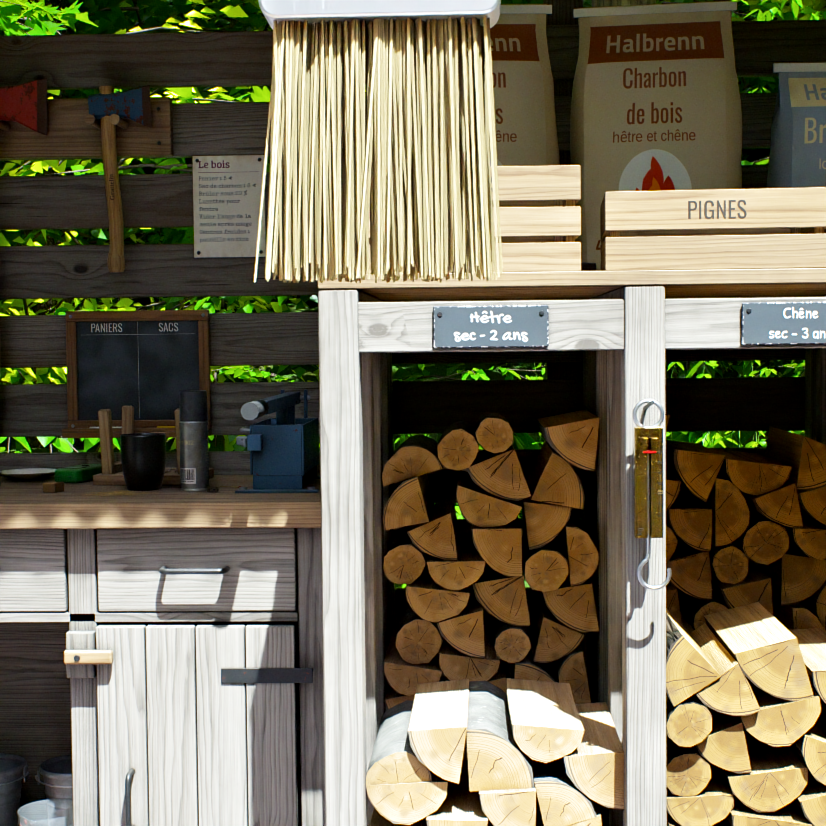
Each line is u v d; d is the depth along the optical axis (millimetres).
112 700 2592
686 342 2188
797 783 2240
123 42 3078
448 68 247
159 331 3093
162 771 2594
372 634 2496
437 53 248
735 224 2210
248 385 3099
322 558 2223
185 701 2586
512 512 2686
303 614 2590
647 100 2698
